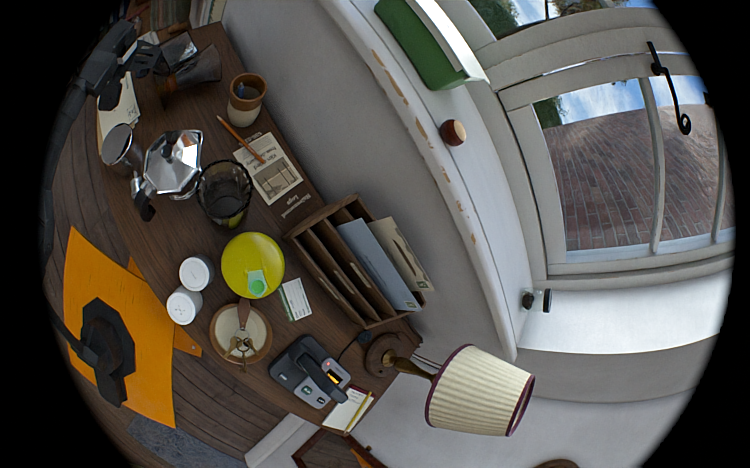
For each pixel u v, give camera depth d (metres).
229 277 0.262
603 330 0.271
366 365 0.485
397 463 0.519
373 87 0.251
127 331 0.185
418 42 0.195
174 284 0.250
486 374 0.284
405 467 0.489
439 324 0.560
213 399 0.674
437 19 0.174
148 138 0.211
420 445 0.571
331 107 0.316
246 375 0.307
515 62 0.243
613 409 0.225
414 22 0.178
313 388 0.370
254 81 0.295
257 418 0.807
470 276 0.365
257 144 0.379
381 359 0.501
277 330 0.373
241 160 0.356
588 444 0.190
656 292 0.196
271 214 0.396
